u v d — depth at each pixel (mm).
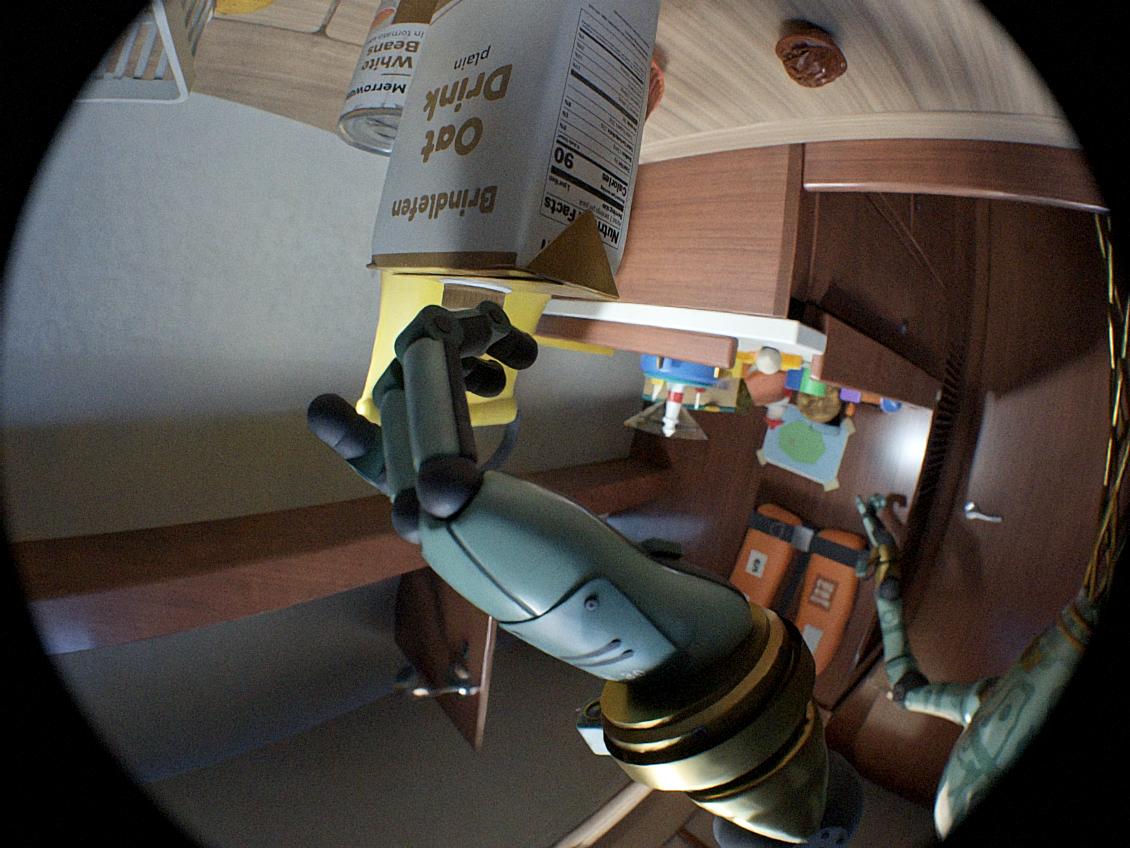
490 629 724
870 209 482
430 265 172
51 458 363
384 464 138
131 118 305
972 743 292
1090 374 769
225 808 599
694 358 463
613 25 154
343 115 225
